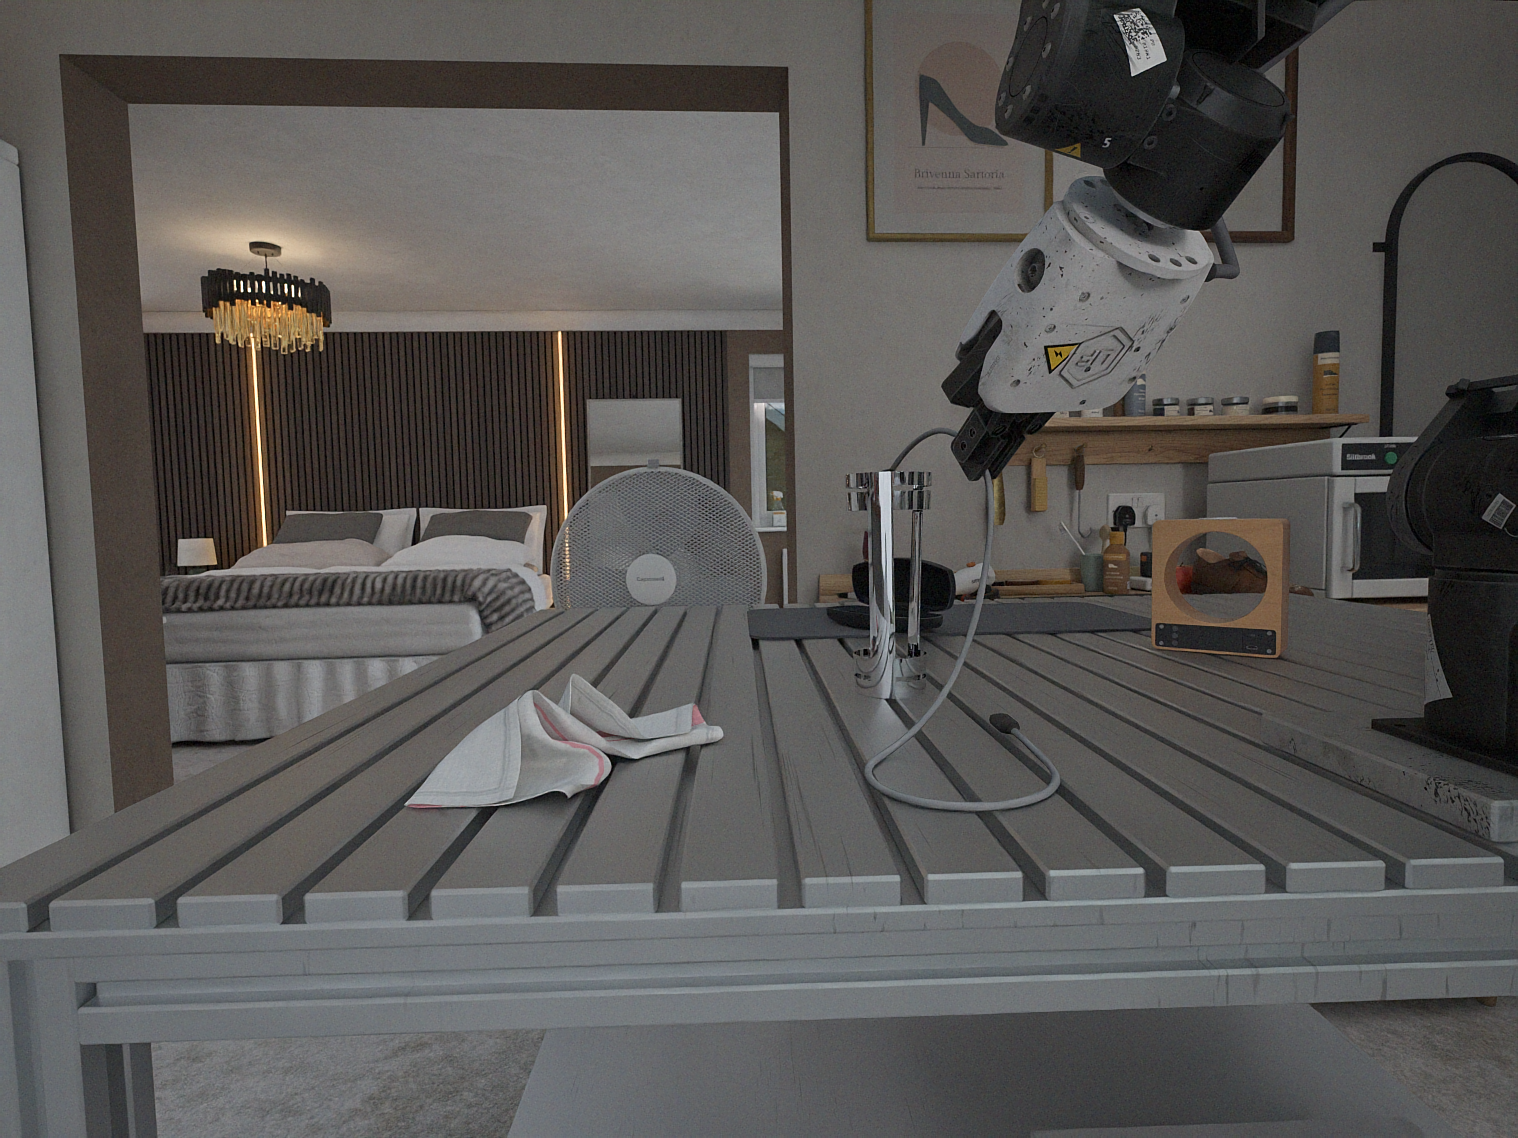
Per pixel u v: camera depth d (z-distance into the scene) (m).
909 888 0.335
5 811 1.718
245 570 4.709
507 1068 1.514
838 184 1.950
